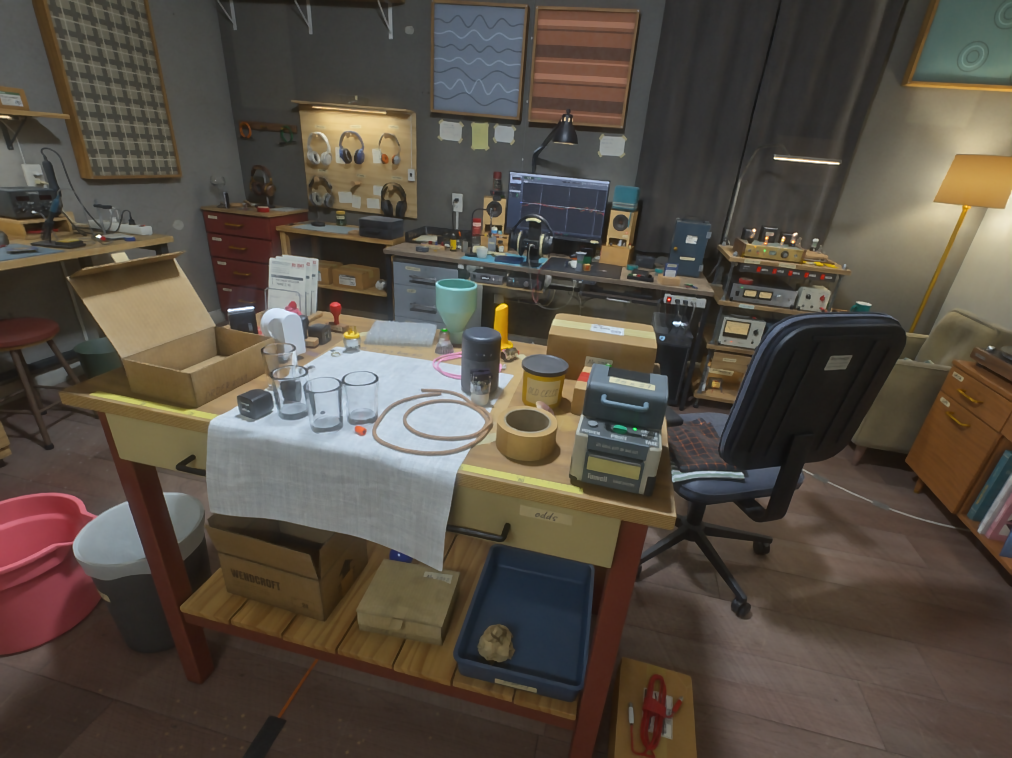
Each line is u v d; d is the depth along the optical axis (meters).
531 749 1.171
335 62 3.091
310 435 0.801
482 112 2.973
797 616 1.595
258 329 1.170
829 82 2.582
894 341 1.199
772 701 1.328
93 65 2.427
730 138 2.760
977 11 2.329
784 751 1.214
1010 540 1.719
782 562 1.810
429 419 0.883
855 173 2.744
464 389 0.989
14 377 2.366
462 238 3.090
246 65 3.215
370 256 3.576
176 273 0.983
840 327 1.122
